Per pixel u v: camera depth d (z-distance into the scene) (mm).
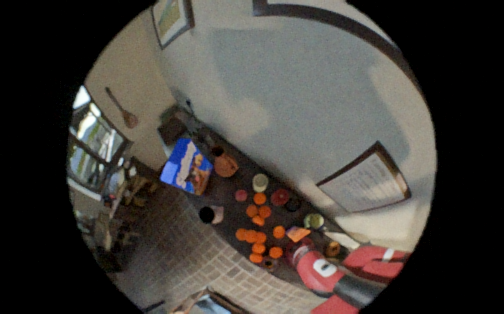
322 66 122
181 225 1244
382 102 74
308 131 268
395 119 63
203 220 449
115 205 628
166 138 874
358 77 86
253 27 117
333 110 174
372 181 168
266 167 665
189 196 615
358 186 219
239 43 172
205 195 620
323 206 487
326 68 120
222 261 1031
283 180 625
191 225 1256
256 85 267
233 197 614
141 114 865
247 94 320
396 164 91
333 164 273
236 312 463
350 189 253
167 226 1211
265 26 105
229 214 569
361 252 161
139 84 603
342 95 136
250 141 561
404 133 53
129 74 396
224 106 473
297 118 264
